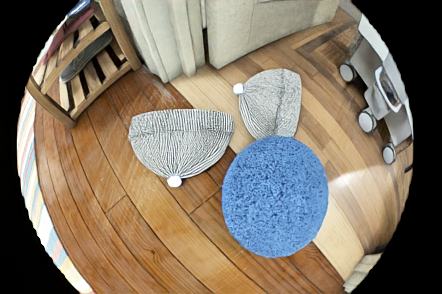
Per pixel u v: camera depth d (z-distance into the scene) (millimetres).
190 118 417
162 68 429
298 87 442
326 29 596
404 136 247
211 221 380
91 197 393
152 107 464
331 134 434
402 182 362
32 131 459
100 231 366
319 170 263
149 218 382
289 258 345
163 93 476
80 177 409
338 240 346
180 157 388
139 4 221
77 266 314
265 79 449
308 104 461
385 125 443
